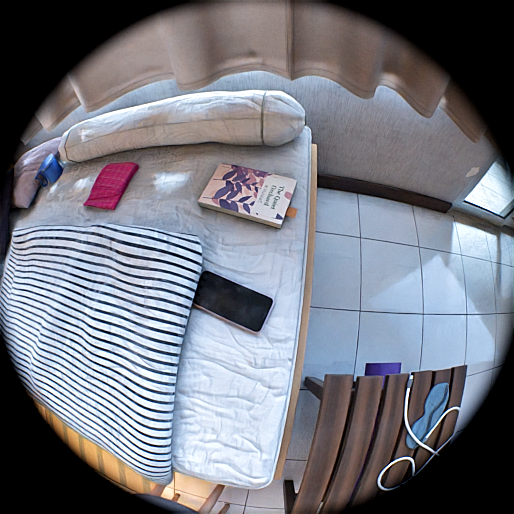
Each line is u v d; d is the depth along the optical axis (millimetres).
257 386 417
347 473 336
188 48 351
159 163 642
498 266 844
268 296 472
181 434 382
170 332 414
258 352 443
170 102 544
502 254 866
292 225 540
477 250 892
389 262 906
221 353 446
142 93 647
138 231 451
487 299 791
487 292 804
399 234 949
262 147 633
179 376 430
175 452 363
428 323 797
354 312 845
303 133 657
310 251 655
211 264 516
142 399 357
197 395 416
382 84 458
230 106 528
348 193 1036
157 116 546
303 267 519
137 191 609
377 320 826
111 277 455
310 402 735
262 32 369
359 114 655
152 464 307
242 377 428
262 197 543
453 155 651
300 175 594
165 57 433
